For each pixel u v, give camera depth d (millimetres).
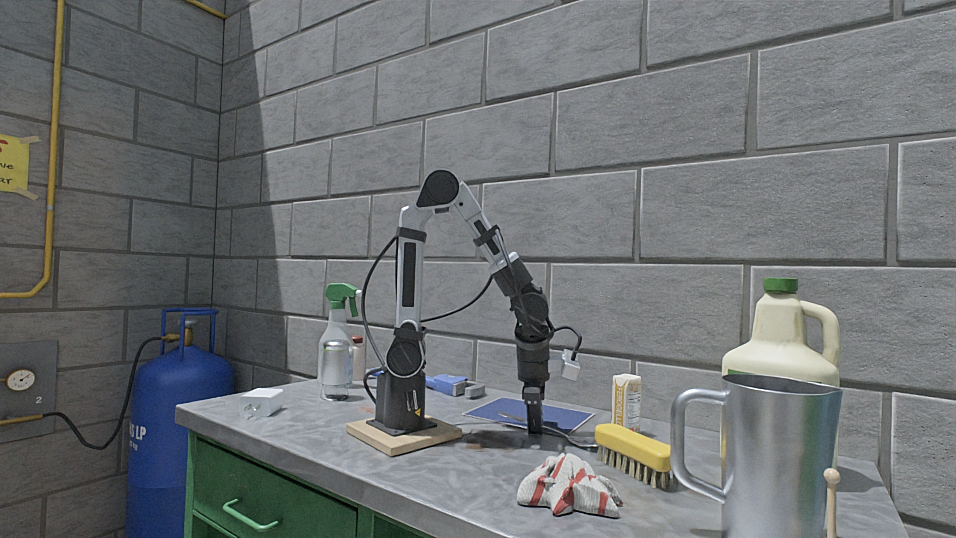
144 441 1519
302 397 1014
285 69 1696
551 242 1082
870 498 619
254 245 1772
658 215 951
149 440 1516
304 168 1613
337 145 1519
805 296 810
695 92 920
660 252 946
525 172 1126
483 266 1187
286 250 1658
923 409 721
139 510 1516
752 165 861
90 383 1604
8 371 1425
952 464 702
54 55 1501
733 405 488
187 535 930
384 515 633
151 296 1751
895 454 738
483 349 1178
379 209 1403
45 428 1499
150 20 1728
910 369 731
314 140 1590
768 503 459
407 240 777
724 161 887
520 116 1140
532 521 528
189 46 1841
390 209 1377
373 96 1434
